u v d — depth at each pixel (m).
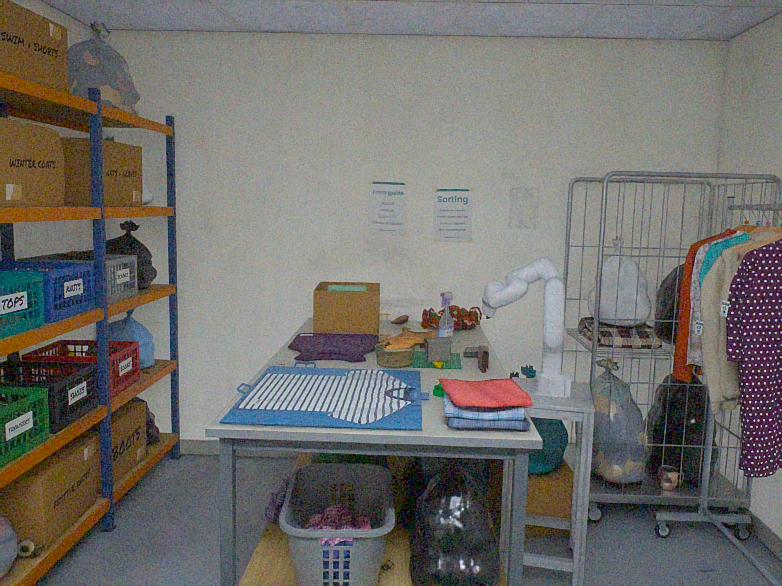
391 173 3.767
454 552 2.166
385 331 3.501
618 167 3.722
